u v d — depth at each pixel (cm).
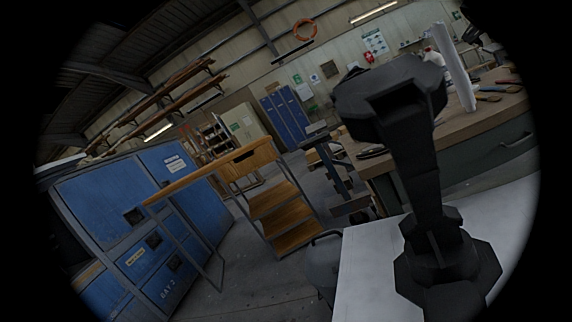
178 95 670.5
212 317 141.8
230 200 434.6
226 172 152.7
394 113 18.6
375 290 44.0
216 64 624.5
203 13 525.7
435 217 32.0
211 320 139.1
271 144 156.5
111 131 748.0
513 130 52.1
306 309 116.1
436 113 19.6
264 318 122.6
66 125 681.1
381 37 526.0
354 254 57.5
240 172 154.7
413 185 25.2
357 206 156.1
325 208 218.2
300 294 129.0
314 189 278.9
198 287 187.3
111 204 158.4
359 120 20.2
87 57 459.3
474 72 468.1
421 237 36.6
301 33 568.1
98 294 117.1
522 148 53.2
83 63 452.4
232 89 644.4
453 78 57.3
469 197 54.6
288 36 575.4
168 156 242.7
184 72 580.0
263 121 642.4
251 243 222.6
